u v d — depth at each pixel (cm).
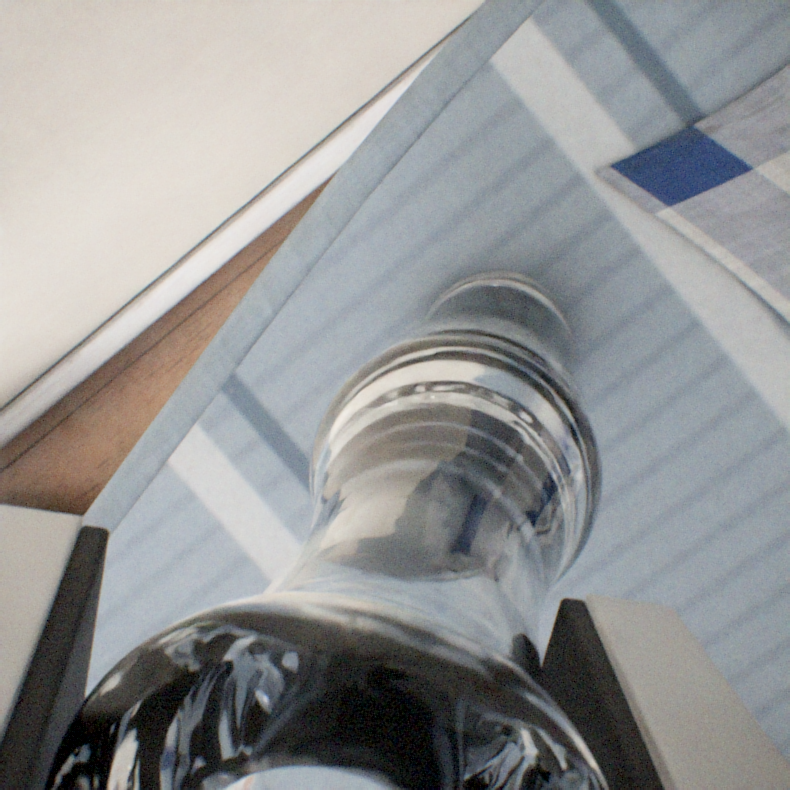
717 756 7.4
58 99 39.9
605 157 20.4
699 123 19.9
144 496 22.9
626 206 20.5
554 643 9.1
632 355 21.1
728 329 20.8
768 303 20.4
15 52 33.4
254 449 22.4
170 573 23.2
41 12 32.2
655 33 19.9
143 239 79.0
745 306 20.6
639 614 9.0
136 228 73.3
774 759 7.5
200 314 114.2
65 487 120.0
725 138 19.9
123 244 75.1
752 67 19.8
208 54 48.4
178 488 22.8
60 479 119.9
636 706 7.8
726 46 19.8
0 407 106.0
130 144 52.7
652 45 19.9
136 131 51.4
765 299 20.4
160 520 23.0
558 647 9.0
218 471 22.6
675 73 20.0
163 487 22.8
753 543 21.5
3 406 106.9
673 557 21.8
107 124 47.0
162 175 64.2
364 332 21.6
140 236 77.0
